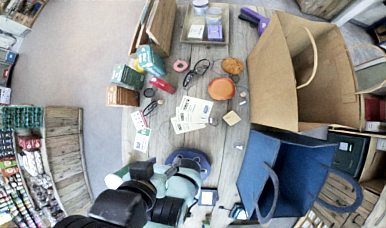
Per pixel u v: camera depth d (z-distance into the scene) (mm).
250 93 448
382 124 530
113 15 1674
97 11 1762
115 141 1569
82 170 1588
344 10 782
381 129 531
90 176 1651
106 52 1638
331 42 192
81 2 1925
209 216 466
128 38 1588
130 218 71
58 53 1878
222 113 487
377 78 667
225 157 481
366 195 431
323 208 805
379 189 375
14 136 838
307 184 270
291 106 194
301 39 255
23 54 2363
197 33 470
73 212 1162
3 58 2104
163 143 517
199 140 497
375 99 641
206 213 483
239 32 480
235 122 450
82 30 1785
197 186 308
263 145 324
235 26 483
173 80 517
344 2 683
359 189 118
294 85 179
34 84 2021
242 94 459
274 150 255
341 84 193
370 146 565
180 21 520
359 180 569
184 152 457
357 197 114
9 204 618
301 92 365
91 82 1659
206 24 500
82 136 1650
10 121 669
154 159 245
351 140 795
